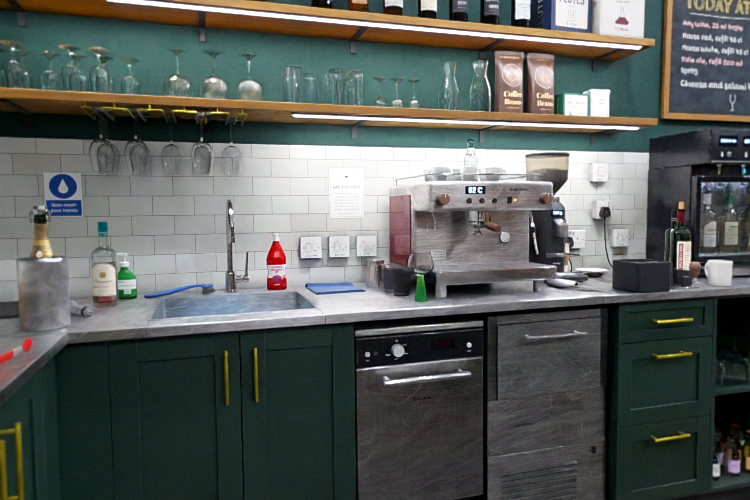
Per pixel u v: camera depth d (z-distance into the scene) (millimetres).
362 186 2295
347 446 1705
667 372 2069
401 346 1739
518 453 1936
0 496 960
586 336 1983
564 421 1984
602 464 2045
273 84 2174
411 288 2138
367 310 1683
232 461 1603
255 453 1621
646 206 2735
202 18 1972
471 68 2421
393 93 2323
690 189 2397
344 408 1694
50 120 1956
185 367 1554
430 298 1894
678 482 2113
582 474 2021
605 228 2672
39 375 1291
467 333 1830
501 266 1982
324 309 1708
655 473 2083
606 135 2652
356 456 1752
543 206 1996
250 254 2179
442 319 1875
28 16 1917
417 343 1778
